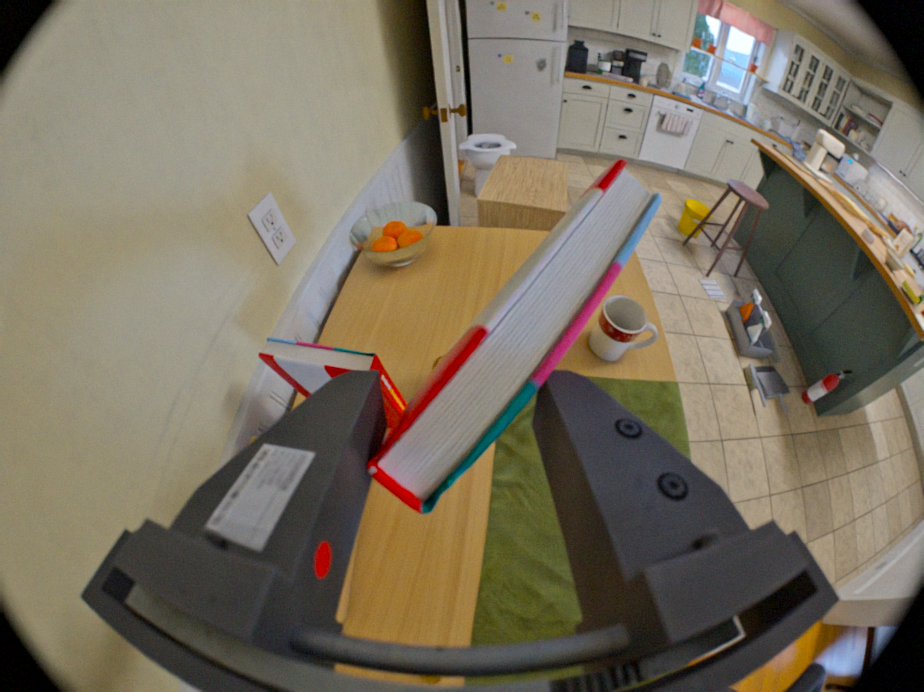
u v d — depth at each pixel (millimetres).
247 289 399
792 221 1143
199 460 304
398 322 576
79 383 144
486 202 1167
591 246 98
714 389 1174
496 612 294
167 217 235
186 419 289
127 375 204
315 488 53
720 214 2079
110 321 181
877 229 546
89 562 106
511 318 92
